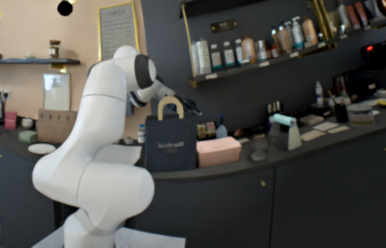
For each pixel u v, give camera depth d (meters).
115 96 0.365
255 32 0.772
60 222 0.455
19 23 1.663
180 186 0.373
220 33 0.882
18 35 1.612
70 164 0.264
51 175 0.250
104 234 0.159
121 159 0.620
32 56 1.295
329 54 0.437
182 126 0.509
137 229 0.334
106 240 0.157
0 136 0.863
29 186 0.582
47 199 0.523
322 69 0.442
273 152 0.292
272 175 0.228
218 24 0.890
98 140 0.302
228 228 0.201
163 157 0.483
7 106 1.370
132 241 0.230
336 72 0.375
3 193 0.603
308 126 0.297
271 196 0.190
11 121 1.071
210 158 0.415
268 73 0.650
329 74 0.402
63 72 1.267
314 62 0.489
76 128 0.330
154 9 1.133
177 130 0.510
